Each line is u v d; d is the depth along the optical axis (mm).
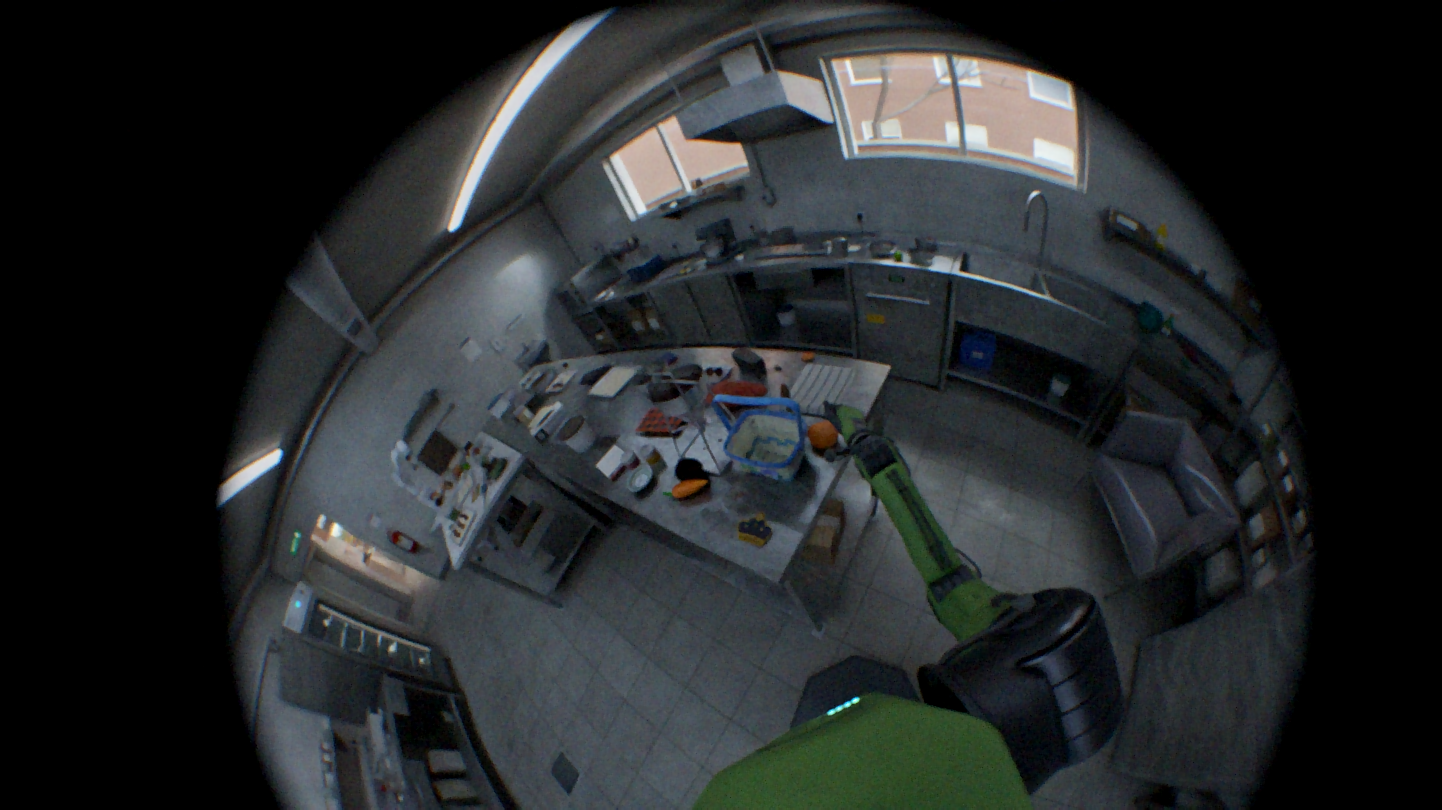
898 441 1817
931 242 1238
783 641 1504
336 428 1013
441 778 1351
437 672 1804
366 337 774
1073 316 859
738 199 1612
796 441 776
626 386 1261
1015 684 127
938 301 1335
